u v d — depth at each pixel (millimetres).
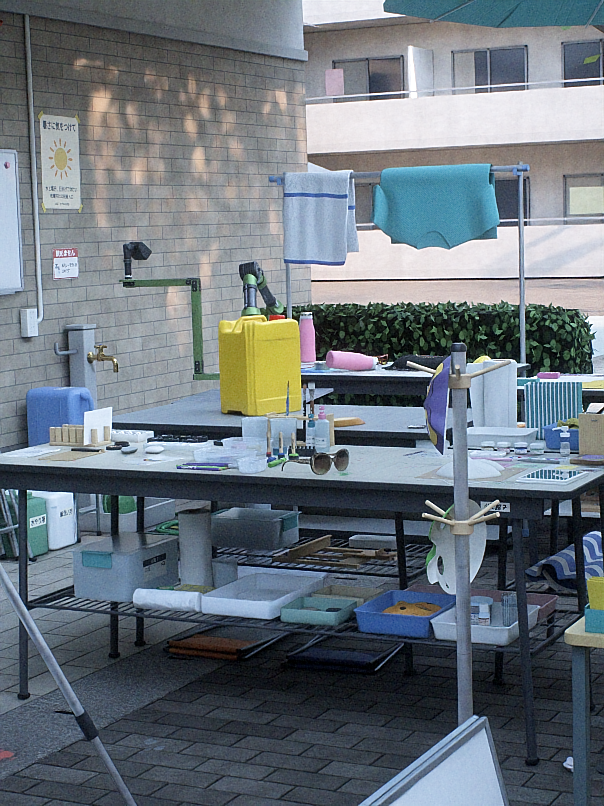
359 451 4634
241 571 6329
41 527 6813
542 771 3985
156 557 4797
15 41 7113
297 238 7192
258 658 5102
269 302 6698
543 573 4664
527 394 4754
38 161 7282
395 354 7307
